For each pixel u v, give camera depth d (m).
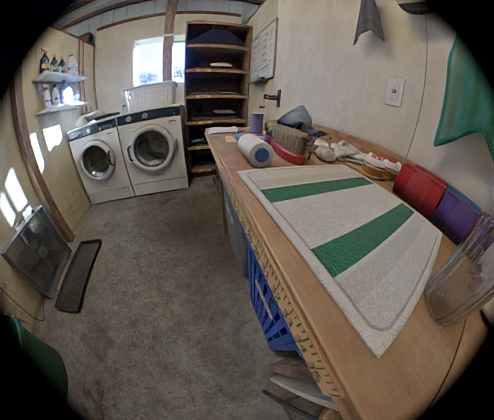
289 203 0.197
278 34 0.787
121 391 0.245
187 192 1.740
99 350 0.371
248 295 0.835
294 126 0.403
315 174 0.289
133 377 0.336
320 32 0.477
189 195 1.689
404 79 0.260
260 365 0.508
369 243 0.141
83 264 0.770
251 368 0.495
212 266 0.986
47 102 0.415
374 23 0.199
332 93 0.600
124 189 1.490
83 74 0.799
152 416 0.197
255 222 0.173
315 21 0.457
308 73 0.697
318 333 0.078
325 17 0.391
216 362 0.508
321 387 0.059
